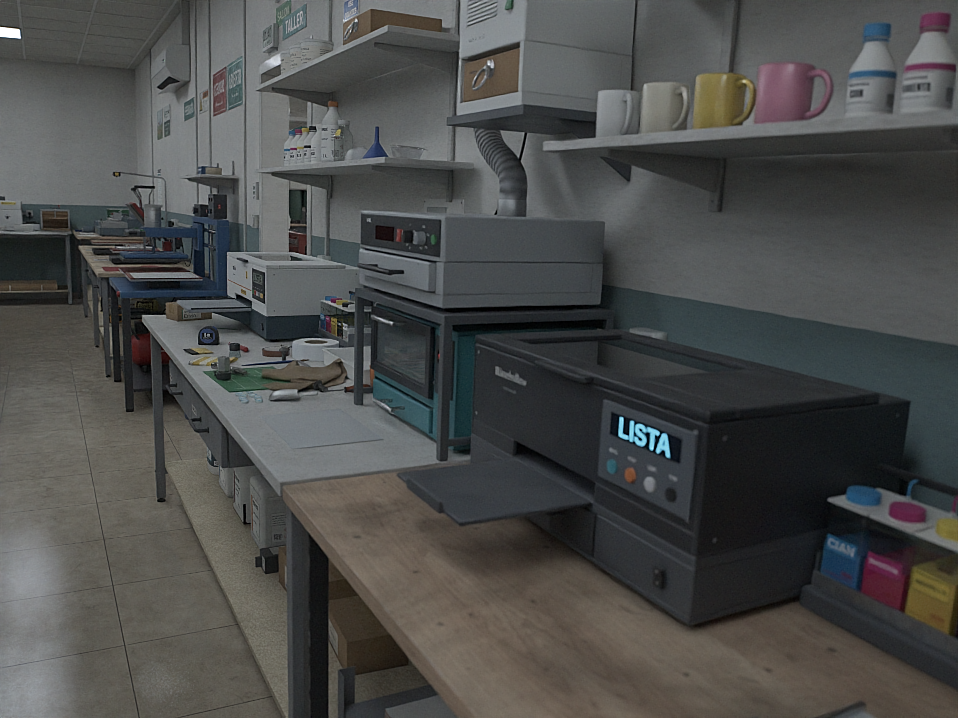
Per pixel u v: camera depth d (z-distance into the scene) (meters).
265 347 2.978
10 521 3.467
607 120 1.537
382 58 2.718
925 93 1.013
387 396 2.078
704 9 1.623
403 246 1.849
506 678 0.944
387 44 2.464
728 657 1.006
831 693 0.934
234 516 3.172
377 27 2.495
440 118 2.702
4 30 8.184
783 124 1.092
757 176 1.528
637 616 1.102
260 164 4.854
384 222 1.943
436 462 1.731
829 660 1.005
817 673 0.975
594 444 1.220
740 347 1.589
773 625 1.089
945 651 0.972
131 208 6.923
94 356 7.044
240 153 5.351
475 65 1.875
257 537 2.873
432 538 1.336
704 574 1.053
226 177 5.363
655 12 1.751
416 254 1.795
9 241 10.371
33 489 3.854
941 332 1.225
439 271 1.697
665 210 1.759
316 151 3.297
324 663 1.586
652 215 1.797
